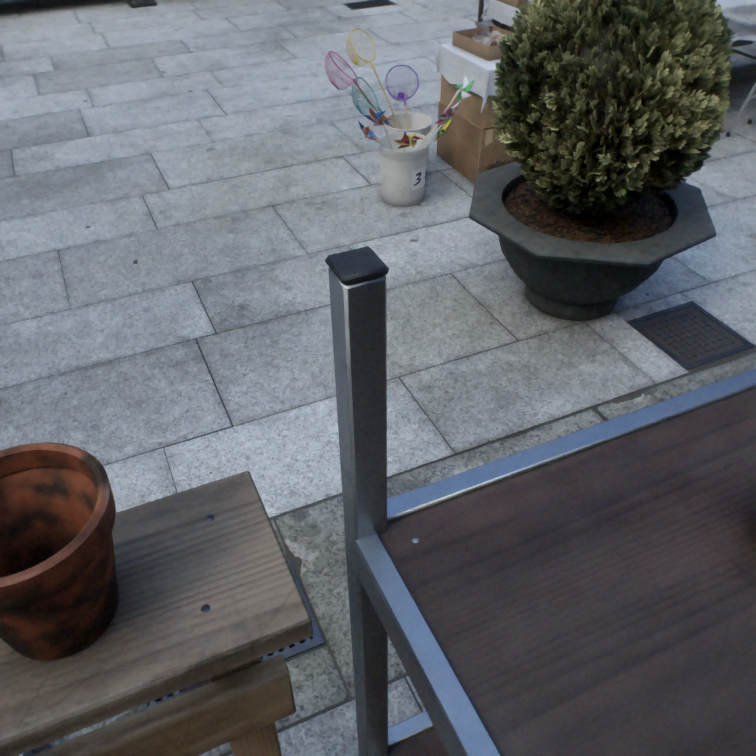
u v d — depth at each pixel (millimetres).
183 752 591
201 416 2653
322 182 4198
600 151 2489
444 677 442
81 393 2764
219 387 2781
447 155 4353
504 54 2598
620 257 2592
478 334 3023
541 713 428
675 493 558
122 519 496
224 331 3070
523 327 3056
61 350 2979
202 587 453
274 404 2700
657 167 2528
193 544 478
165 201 4035
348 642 1948
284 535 2231
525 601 487
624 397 2708
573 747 413
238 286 3339
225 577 458
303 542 2207
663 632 467
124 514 499
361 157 4469
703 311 3128
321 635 1964
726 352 2903
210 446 2533
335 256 398
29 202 4052
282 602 444
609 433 605
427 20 7017
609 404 2677
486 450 2499
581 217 2909
